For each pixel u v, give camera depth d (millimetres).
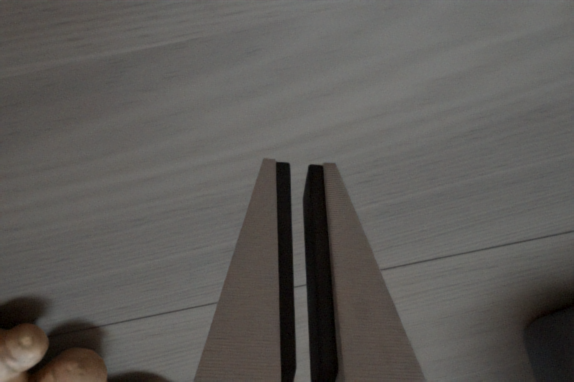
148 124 241
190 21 218
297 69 234
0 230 264
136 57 224
